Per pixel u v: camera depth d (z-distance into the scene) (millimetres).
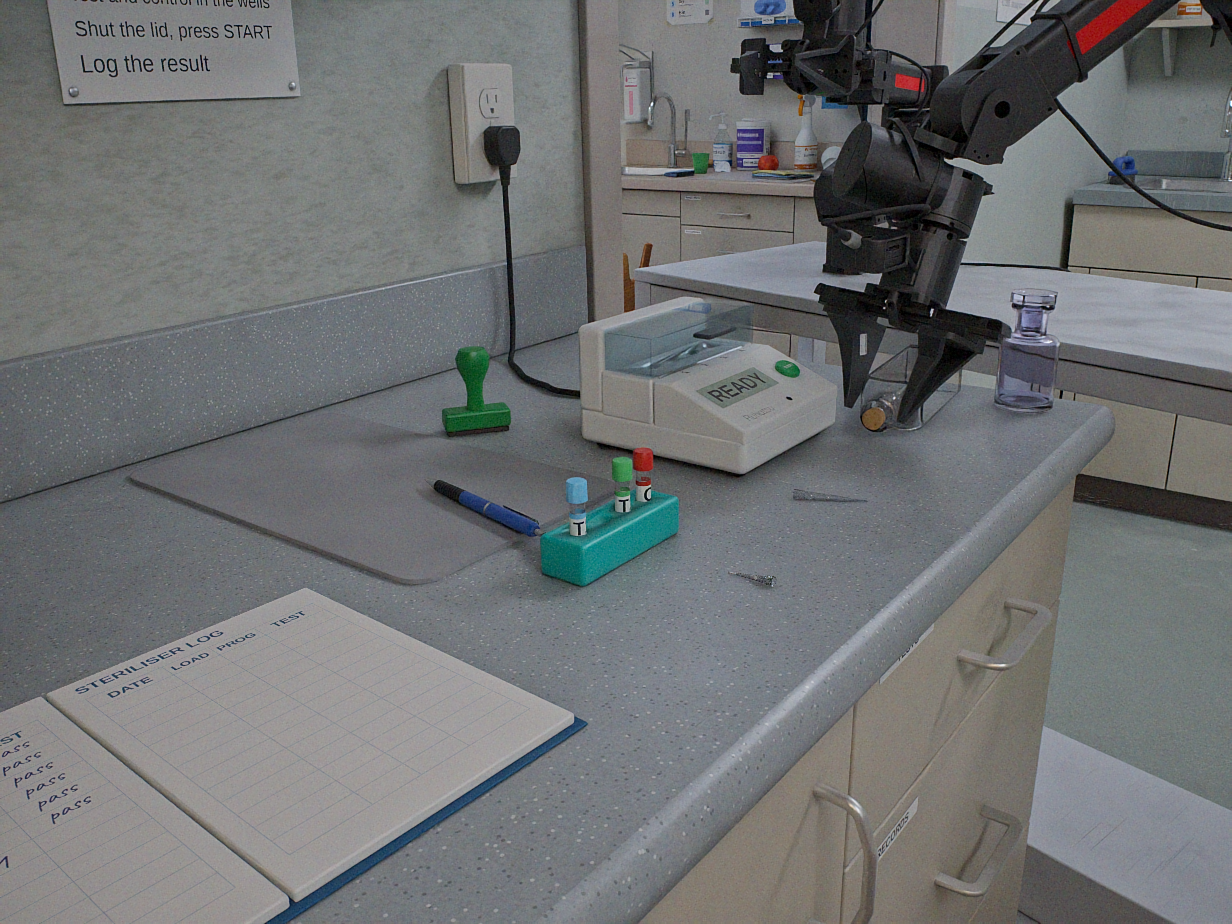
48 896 372
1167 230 2728
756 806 528
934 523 695
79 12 761
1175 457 2868
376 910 375
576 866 395
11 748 460
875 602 591
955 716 783
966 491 748
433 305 1070
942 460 810
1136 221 2767
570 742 471
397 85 1008
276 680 511
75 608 604
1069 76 807
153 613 597
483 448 862
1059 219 2855
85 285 805
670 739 471
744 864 529
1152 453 2902
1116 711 2067
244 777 438
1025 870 1252
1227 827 1256
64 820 413
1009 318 1103
